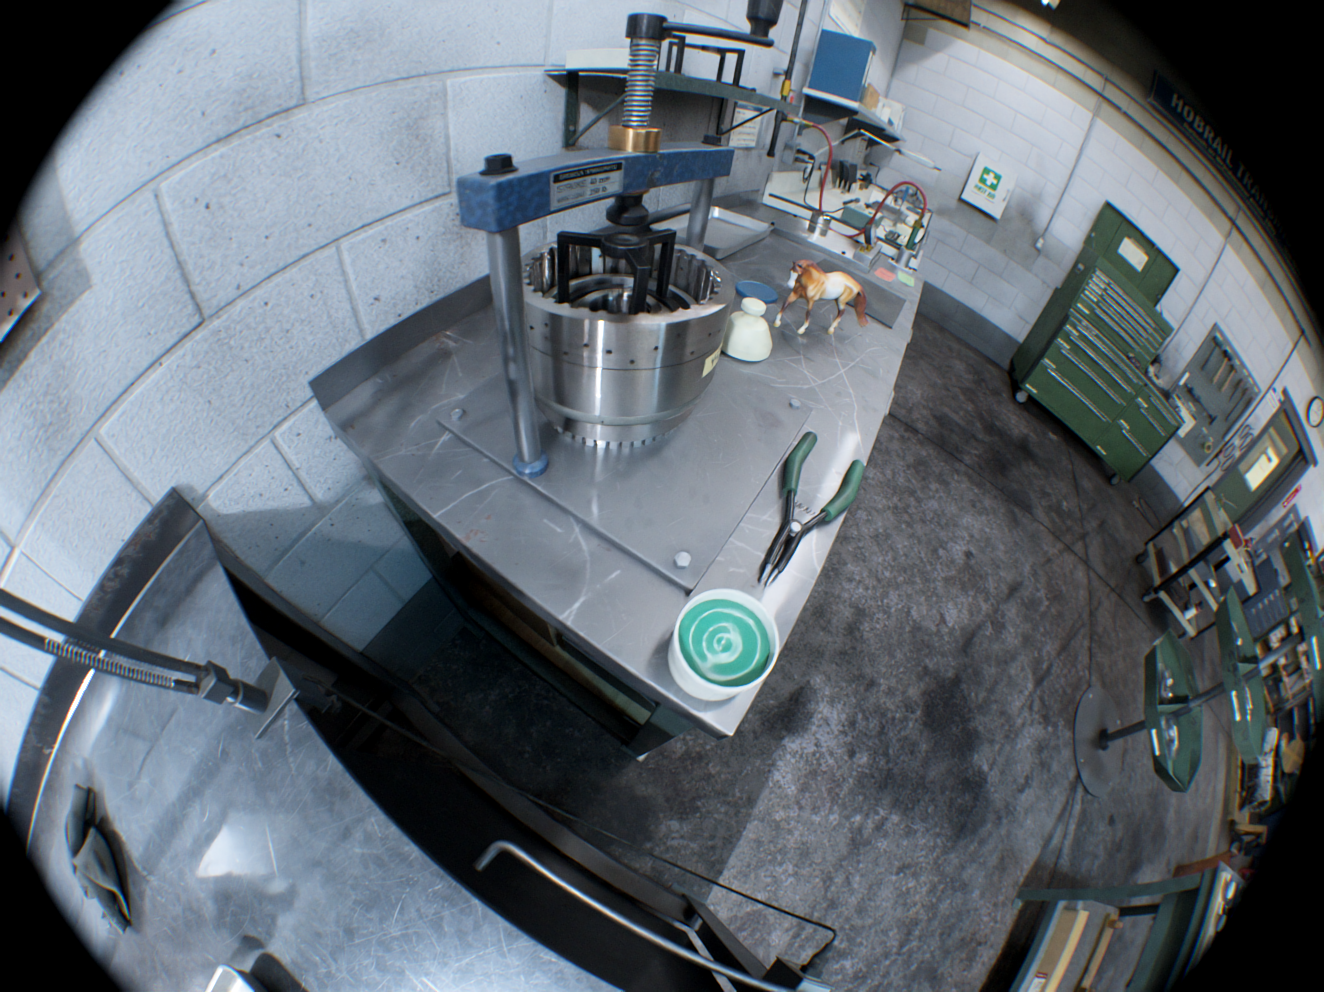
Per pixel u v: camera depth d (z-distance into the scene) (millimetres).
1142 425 1720
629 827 990
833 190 1764
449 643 1224
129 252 143
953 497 1805
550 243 434
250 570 513
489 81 381
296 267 365
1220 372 1073
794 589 433
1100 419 2004
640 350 363
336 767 281
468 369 579
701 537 443
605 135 634
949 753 1131
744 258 915
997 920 728
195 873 160
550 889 577
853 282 644
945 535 1664
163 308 223
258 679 299
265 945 149
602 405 415
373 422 508
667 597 416
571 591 409
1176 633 1455
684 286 482
